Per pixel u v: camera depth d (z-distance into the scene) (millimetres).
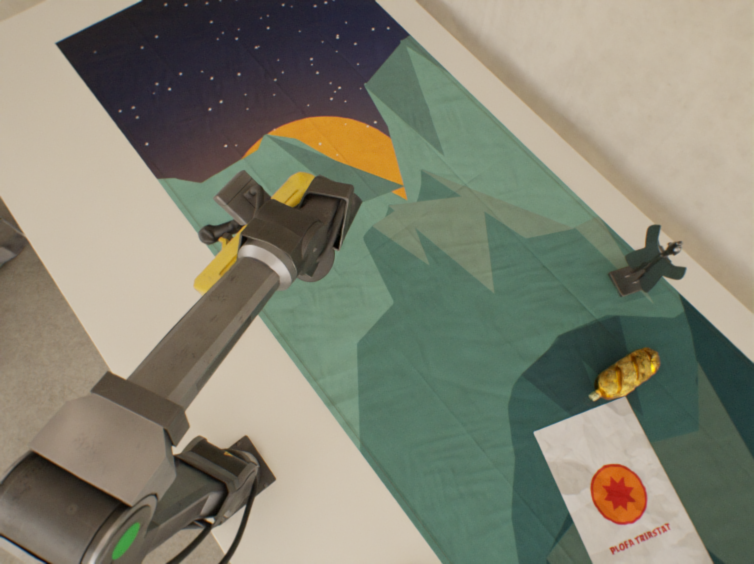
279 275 459
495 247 869
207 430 755
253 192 523
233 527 711
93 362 1582
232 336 413
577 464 749
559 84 972
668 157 877
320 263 570
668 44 759
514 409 775
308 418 764
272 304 824
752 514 733
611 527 721
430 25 1038
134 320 810
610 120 927
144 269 840
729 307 842
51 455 334
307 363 792
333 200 533
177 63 988
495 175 918
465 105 970
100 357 1587
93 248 851
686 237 953
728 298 847
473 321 822
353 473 739
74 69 976
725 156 795
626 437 764
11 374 1563
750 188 794
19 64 978
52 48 993
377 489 732
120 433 346
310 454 746
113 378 366
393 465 743
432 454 750
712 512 732
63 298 1651
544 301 837
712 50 715
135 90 963
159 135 930
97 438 343
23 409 1529
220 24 1024
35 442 337
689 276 859
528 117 965
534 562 704
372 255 858
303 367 789
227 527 711
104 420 349
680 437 767
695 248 952
